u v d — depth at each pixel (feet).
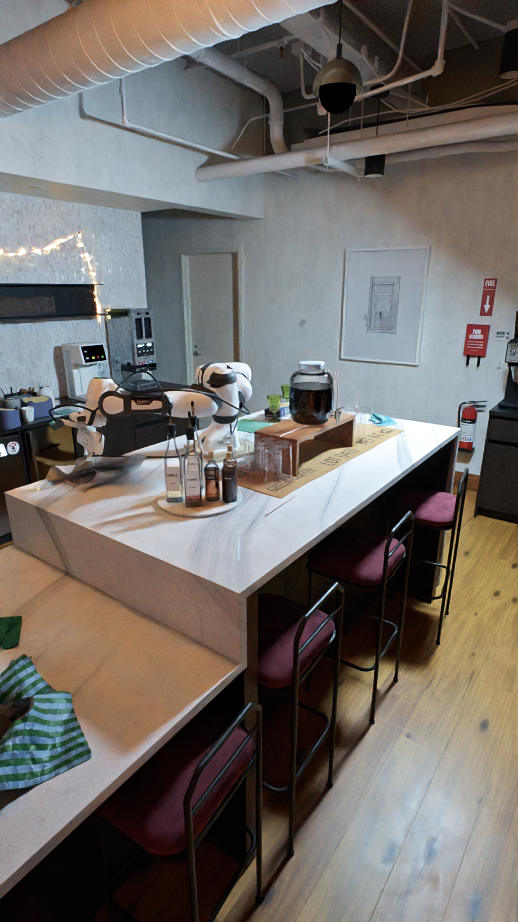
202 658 4.456
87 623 4.920
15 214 12.827
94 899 4.963
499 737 7.010
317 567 6.814
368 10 10.749
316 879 5.329
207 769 4.204
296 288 17.307
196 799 3.981
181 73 13.425
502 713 7.405
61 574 5.759
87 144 11.696
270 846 5.644
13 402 12.047
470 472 15.489
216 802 4.022
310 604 7.238
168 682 4.185
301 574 7.201
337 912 5.048
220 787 4.103
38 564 5.967
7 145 10.318
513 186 12.890
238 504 5.791
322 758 6.698
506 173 12.904
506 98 12.458
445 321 14.738
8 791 3.280
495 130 10.043
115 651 4.541
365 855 5.554
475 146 11.251
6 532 12.034
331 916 5.016
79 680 4.206
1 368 13.298
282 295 17.703
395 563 6.846
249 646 4.534
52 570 5.841
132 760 3.495
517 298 13.505
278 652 5.036
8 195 12.604
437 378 15.314
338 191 15.563
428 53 13.108
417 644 8.836
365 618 9.530
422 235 14.479
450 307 14.555
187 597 4.579
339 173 15.397
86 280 14.799
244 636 4.353
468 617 9.558
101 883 4.971
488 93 12.645
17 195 12.777
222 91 14.707
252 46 12.628
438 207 14.040
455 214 13.839
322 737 5.875
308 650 5.137
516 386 13.345
